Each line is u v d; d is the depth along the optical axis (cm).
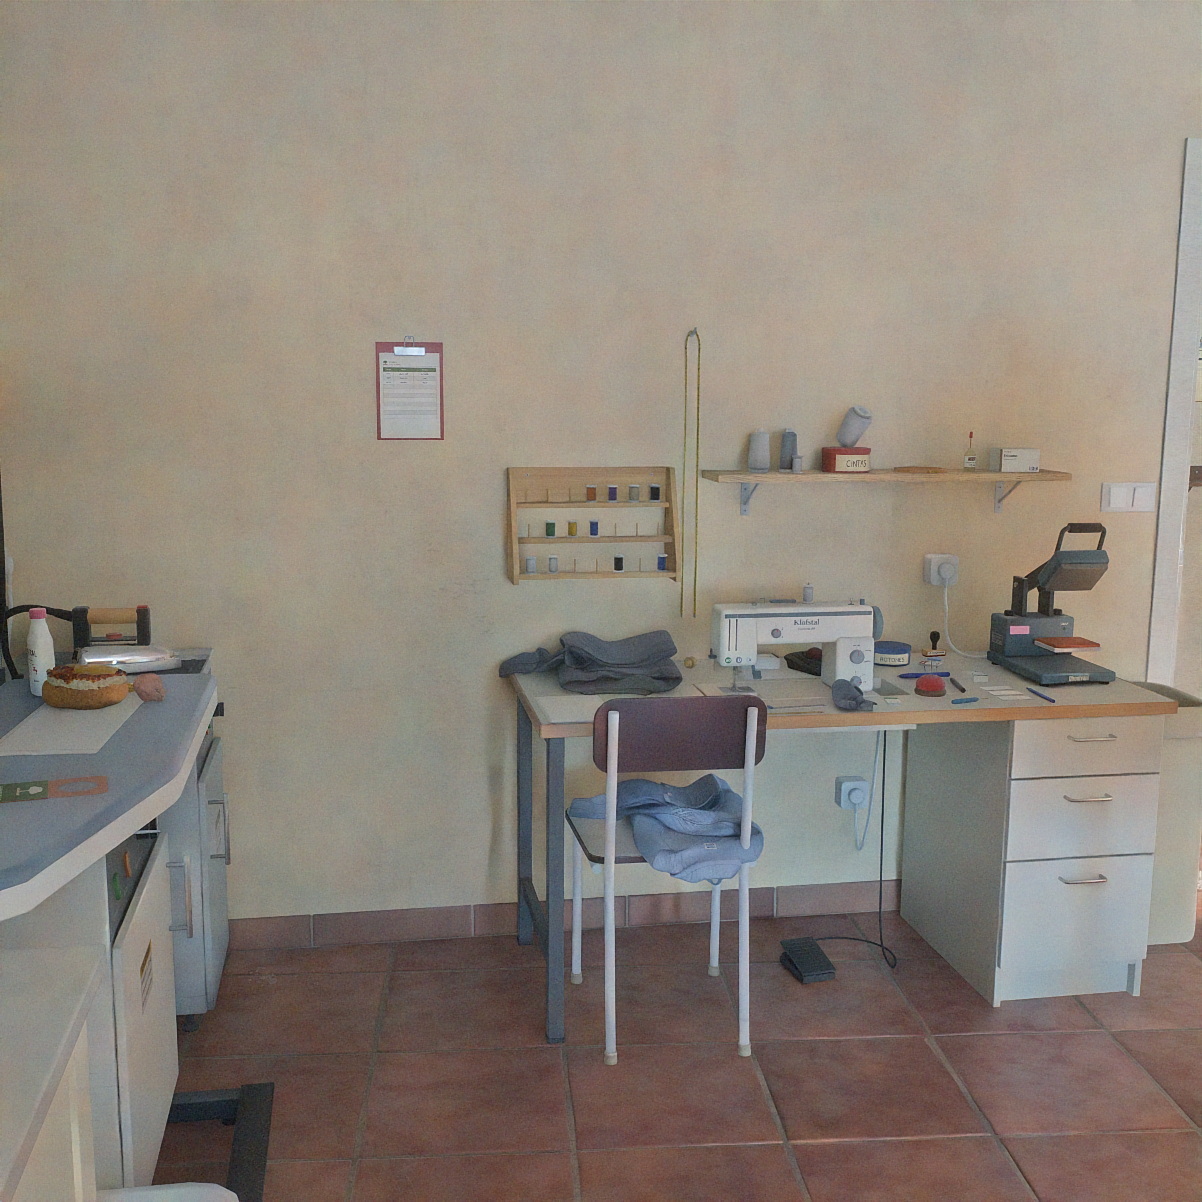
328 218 334.7
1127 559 387.7
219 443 338.7
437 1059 304.5
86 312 328.4
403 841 363.6
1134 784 326.7
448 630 356.5
